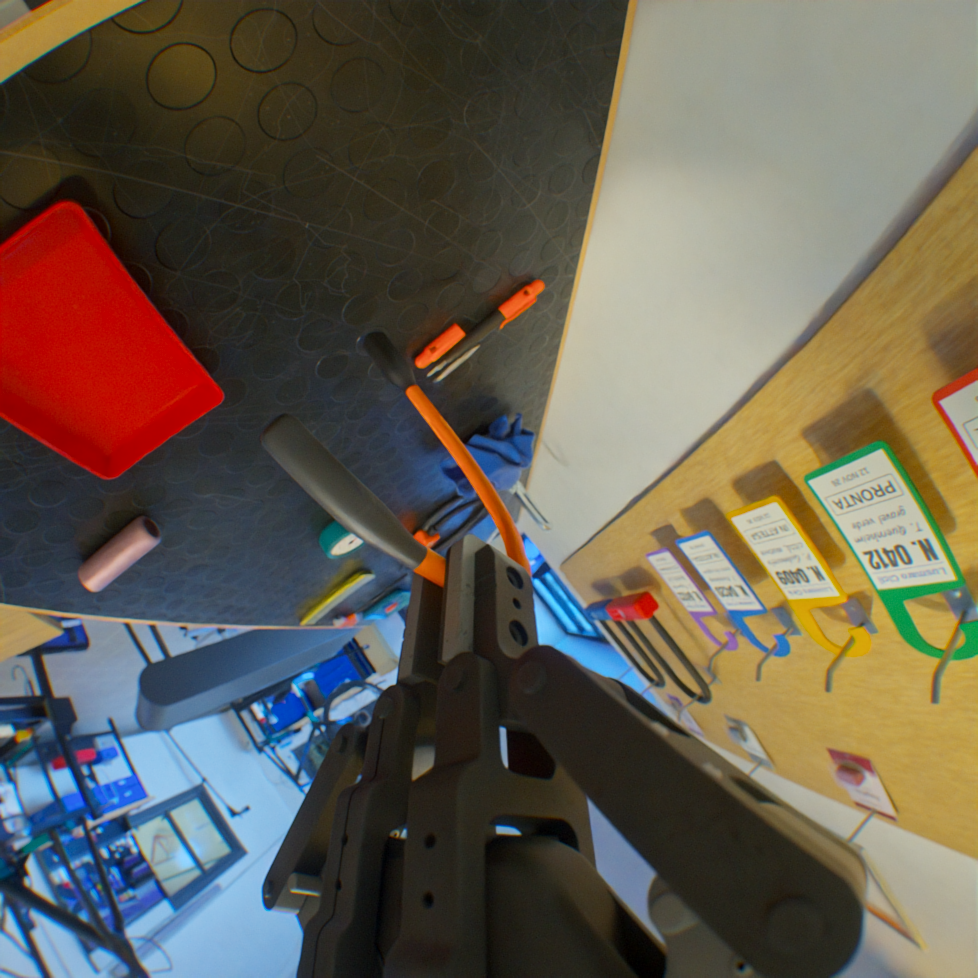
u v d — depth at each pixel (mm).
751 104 137
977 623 129
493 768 56
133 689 2526
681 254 252
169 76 73
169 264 131
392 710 80
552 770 66
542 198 233
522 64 141
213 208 126
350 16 89
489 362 374
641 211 255
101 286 114
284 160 128
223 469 257
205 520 285
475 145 174
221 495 277
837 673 312
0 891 420
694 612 482
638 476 505
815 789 454
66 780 2089
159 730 1251
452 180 186
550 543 1127
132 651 2078
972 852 163
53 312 105
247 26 74
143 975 425
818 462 237
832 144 119
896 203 111
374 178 161
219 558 341
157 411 181
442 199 194
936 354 127
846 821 415
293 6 76
